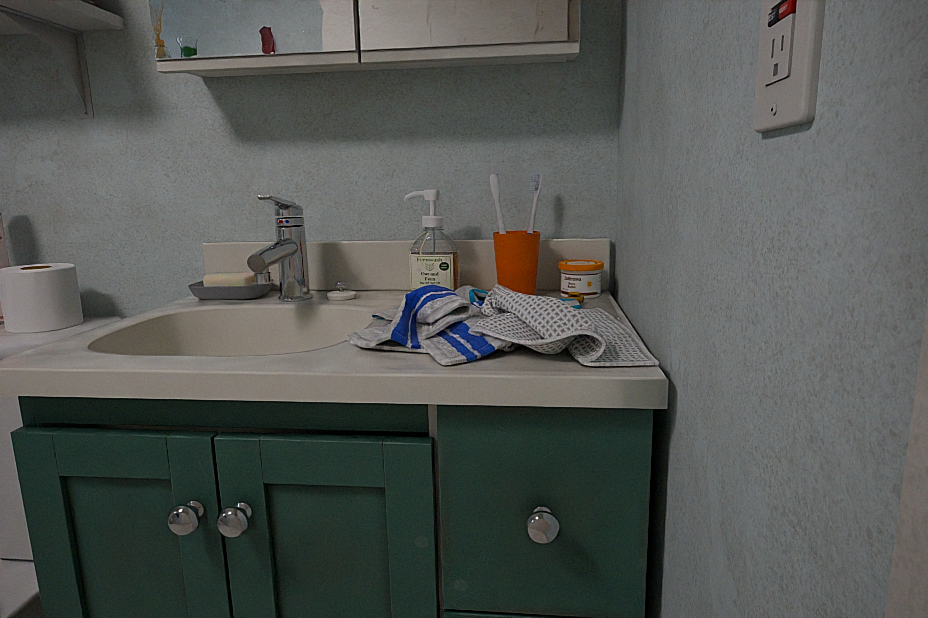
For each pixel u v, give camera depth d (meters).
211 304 0.957
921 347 0.192
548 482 0.610
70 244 1.120
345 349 0.678
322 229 1.061
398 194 1.034
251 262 0.850
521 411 0.598
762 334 0.355
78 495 0.684
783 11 0.306
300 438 0.635
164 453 0.652
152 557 0.690
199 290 0.982
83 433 0.660
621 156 0.941
